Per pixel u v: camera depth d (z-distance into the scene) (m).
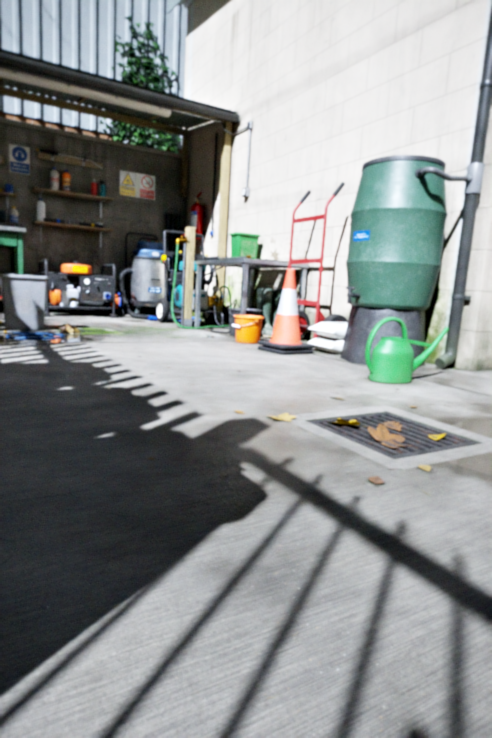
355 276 2.693
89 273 5.036
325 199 3.704
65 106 5.105
